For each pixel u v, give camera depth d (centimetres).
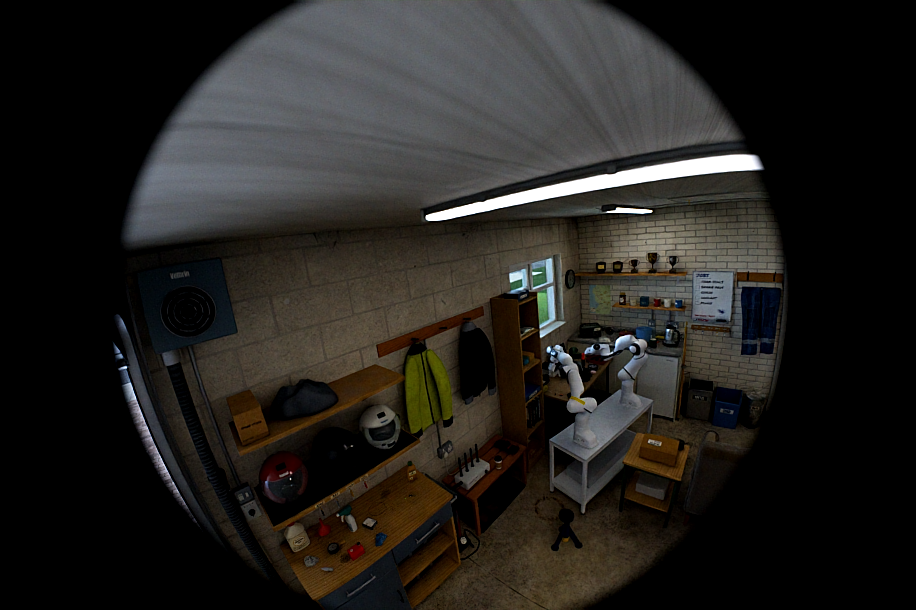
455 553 197.1
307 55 20.1
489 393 262.9
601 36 21.0
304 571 134.4
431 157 53.5
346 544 153.0
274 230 124.9
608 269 398.7
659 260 350.6
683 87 29.5
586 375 326.9
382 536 154.6
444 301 239.0
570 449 236.1
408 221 174.1
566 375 257.9
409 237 211.5
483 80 28.2
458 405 257.3
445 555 205.7
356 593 135.1
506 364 281.7
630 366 271.5
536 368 299.3
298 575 131.4
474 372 253.9
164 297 102.7
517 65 25.7
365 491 194.7
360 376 178.8
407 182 71.6
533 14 18.5
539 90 31.2
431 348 231.6
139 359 103.0
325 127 34.2
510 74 27.3
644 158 65.7
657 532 198.1
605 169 72.7
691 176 101.2
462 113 35.9
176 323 106.0
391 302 203.4
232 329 121.7
